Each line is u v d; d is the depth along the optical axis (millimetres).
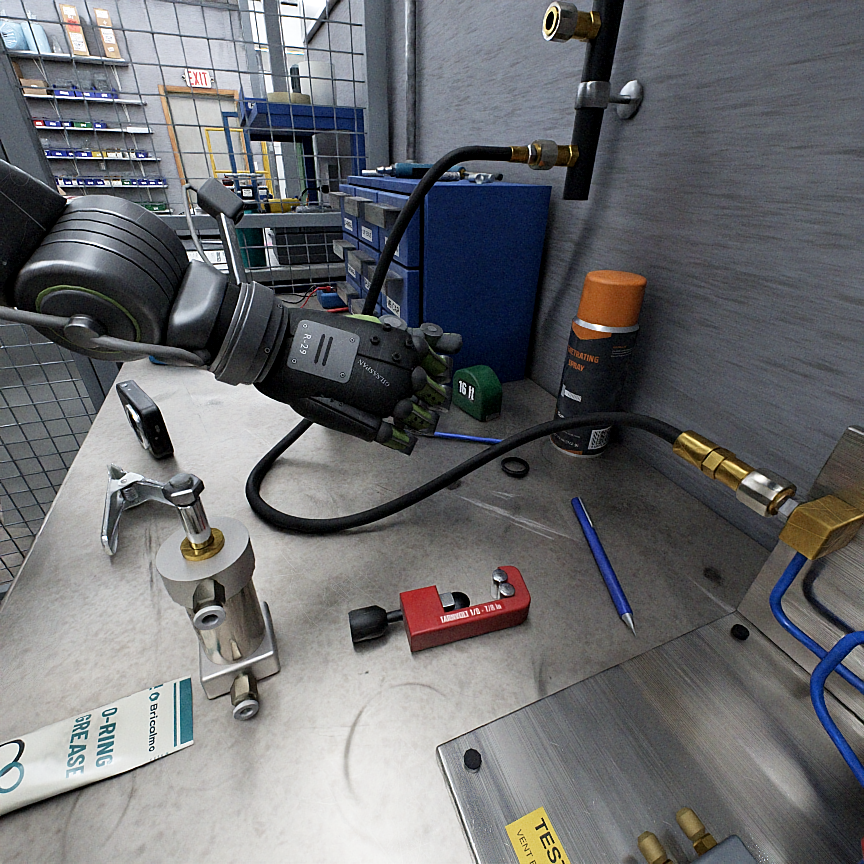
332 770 239
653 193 435
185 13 5778
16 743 232
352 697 272
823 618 266
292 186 3584
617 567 365
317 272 1310
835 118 296
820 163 308
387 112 1036
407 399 291
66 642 300
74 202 222
